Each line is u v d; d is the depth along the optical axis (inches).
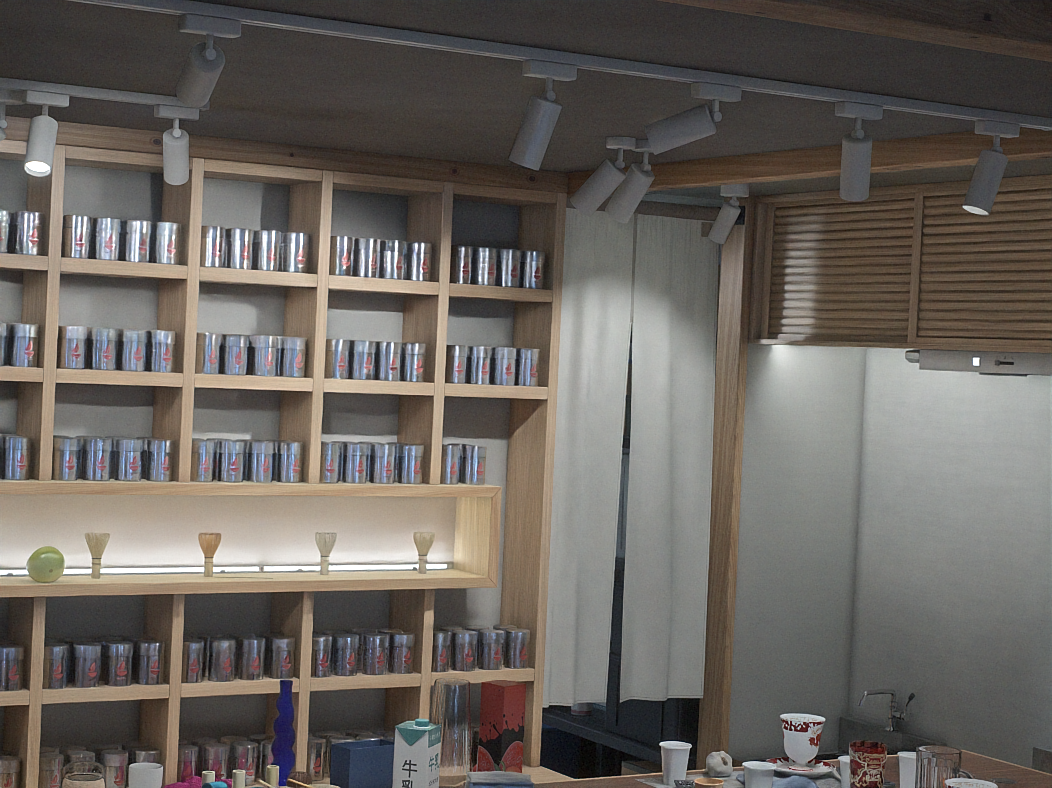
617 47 129.57
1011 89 140.07
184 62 146.10
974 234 205.61
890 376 242.51
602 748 289.36
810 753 175.91
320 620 215.51
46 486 189.50
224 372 201.44
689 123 138.64
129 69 151.33
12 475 190.31
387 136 190.31
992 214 203.43
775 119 163.27
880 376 244.08
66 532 198.80
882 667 242.07
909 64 130.93
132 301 203.67
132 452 196.04
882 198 219.22
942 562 233.63
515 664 218.85
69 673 197.28
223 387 200.21
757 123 166.53
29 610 192.52
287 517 210.64
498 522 214.27
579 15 118.16
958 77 135.62
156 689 197.90
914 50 125.18
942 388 234.57
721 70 137.53
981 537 228.22
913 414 238.75
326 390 205.86
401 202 218.46
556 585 226.66
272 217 210.96
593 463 228.75
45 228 192.03
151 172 203.65
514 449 225.01
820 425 243.31
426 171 210.35
